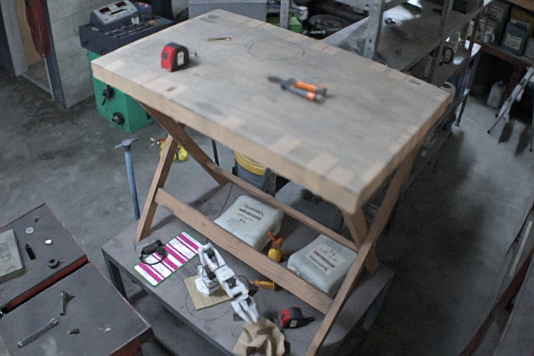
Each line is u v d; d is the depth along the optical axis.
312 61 1.473
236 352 1.649
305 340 1.698
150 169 3.562
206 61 1.451
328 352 1.659
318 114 1.235
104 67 1.422
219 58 1.468
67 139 3.840
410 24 2.247
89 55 3.685
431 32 2.189
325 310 1.592
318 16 5.282
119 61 1.452
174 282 1.882
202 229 1.859
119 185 3.416
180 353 2.116
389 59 1.894
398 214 3.272
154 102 1.333
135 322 1.632
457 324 2.573
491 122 4.288
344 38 2.033
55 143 3.796
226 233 1.798
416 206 3.339
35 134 3.896
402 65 1.859
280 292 1.864
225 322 1.750
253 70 1.410
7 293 1.681
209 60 1.456
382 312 2.652
